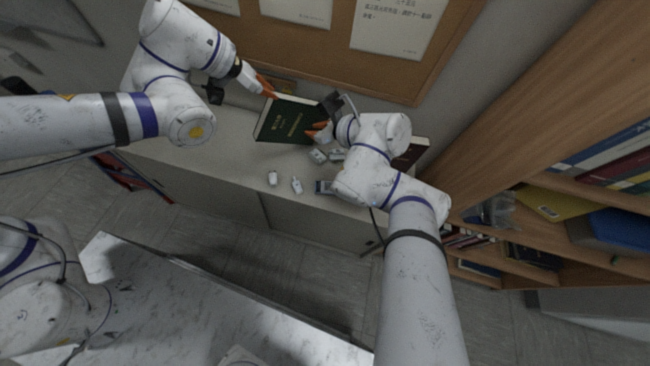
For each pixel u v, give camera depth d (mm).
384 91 770
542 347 1343
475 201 669
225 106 1066
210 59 512
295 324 800
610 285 915
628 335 1250
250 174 909
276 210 1117
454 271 1422
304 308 1345
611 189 539
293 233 1431
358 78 755
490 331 1362
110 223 1489
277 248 1494
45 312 536
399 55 653
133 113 392
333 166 956
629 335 1230
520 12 514
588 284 985
